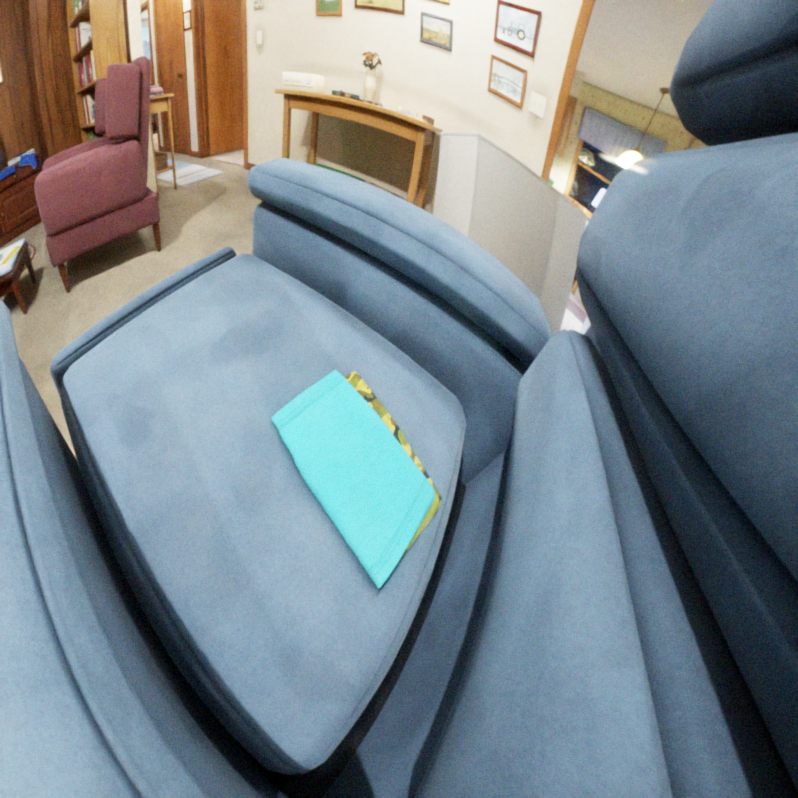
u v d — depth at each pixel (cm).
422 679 19.3
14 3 141.0
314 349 39.4
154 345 41.9
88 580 19.6
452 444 28.8
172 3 257.1
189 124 341.2
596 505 5.0
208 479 28.4
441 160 101.3
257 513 25.9
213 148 352.6
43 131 208.2
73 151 158.2
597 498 5.1
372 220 40.4
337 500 24.8
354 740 19.6
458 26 83.2
